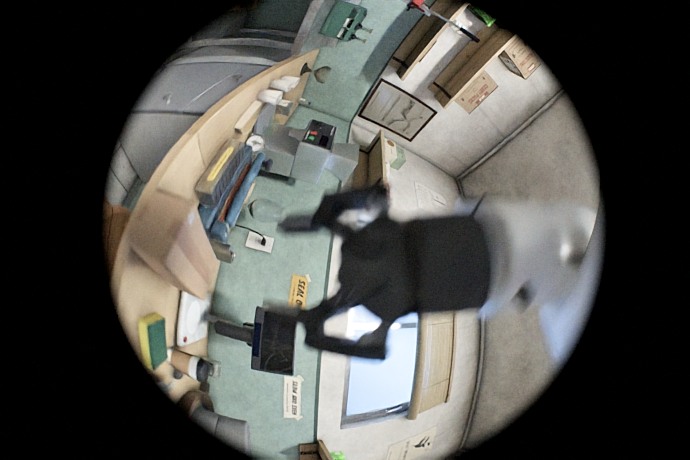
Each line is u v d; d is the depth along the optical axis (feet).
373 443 1.460
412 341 2.996
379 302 0.363
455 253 0.284
